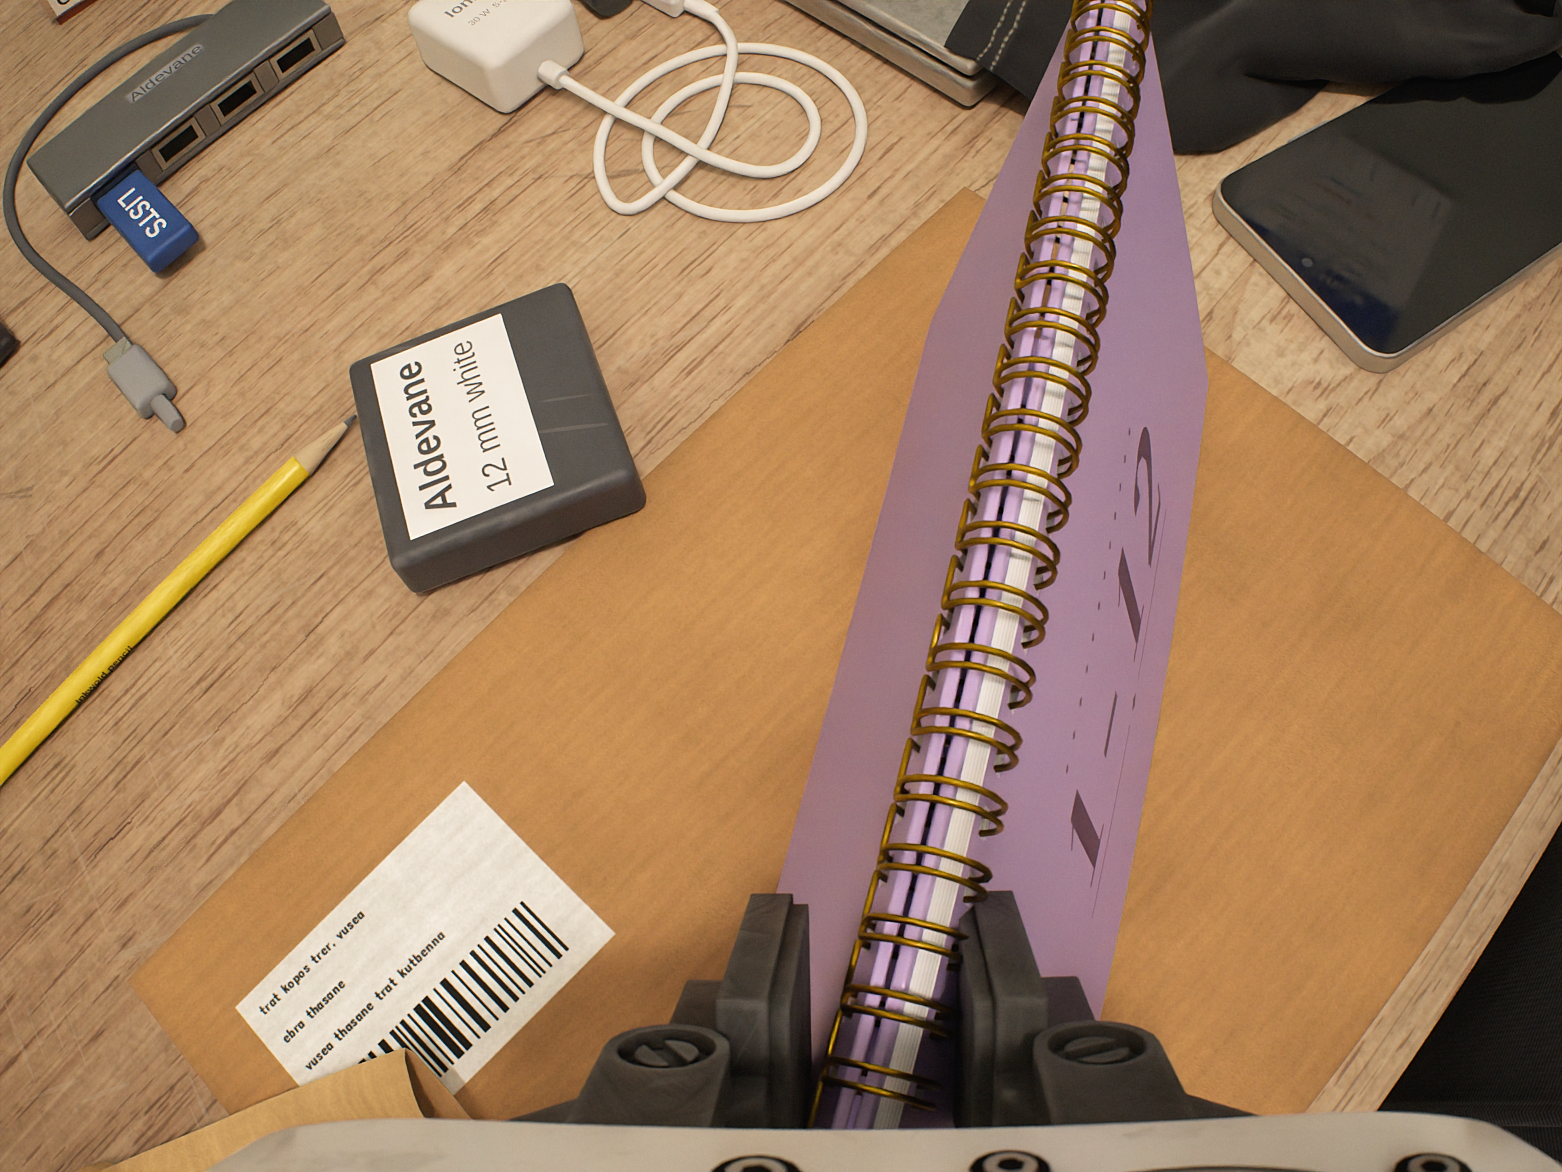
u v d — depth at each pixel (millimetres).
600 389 314
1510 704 279
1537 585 295
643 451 329
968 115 368
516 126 380
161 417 340
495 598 316
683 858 281
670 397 335
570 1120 104
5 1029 278
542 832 286
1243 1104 250
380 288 359
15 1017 279
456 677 303
